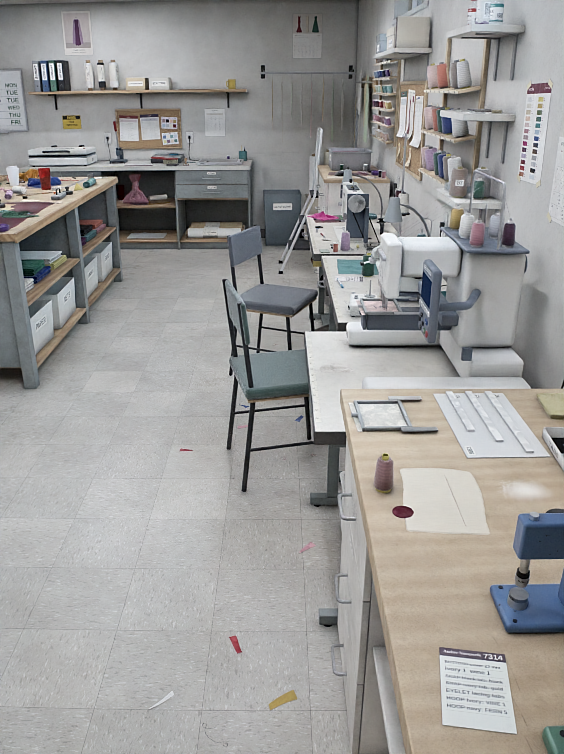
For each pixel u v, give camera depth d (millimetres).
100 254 5391
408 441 1477
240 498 2835
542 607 979
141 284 5879
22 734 1778
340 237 4030
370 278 3174
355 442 1474
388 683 1376
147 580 2360
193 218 7546
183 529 2636
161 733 1789
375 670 1500
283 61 6925
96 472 3023
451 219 2107
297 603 2256
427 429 1508
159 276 6123
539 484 1315
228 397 3751
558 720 816
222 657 2038
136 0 6633
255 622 2175
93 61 6920
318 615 2175
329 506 2781
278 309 3701
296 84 7015
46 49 6870
